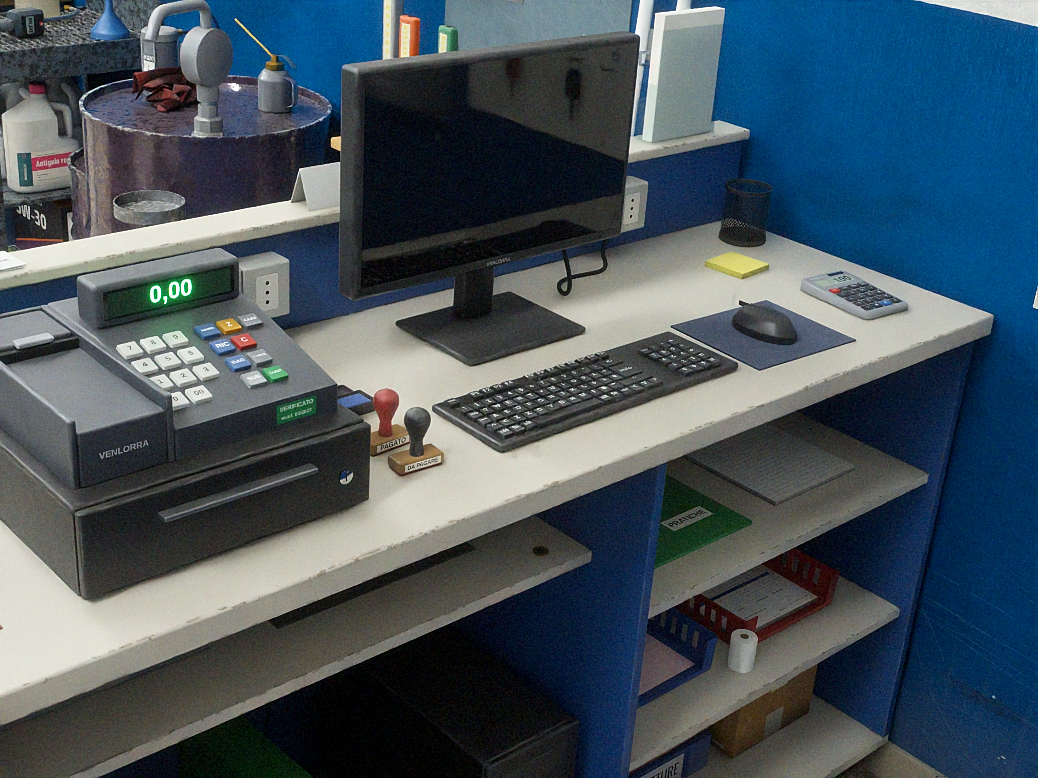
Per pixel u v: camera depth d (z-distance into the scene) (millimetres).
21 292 1747
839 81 2421
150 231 1881
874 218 2434
